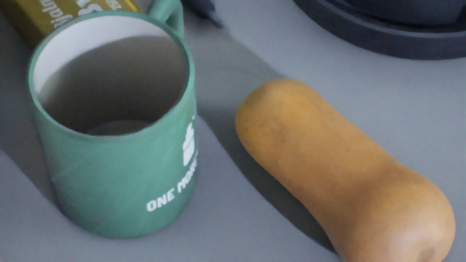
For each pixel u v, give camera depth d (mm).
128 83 720
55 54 678
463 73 769
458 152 738
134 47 695
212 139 746
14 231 715
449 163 734
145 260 703
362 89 764
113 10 679
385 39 764
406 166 734
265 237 710
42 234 713
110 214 687
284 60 776
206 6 786
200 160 738
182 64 670
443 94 761
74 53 690
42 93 677
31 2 754
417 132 746
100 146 636
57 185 692
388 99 759
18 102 763
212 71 773
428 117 752
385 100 759
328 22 779
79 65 699
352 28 769
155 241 710
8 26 794
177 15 715
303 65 774
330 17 774
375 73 770
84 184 668
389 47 768
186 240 710
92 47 693
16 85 769
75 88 709
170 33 670
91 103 726
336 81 767
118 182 662
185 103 647
